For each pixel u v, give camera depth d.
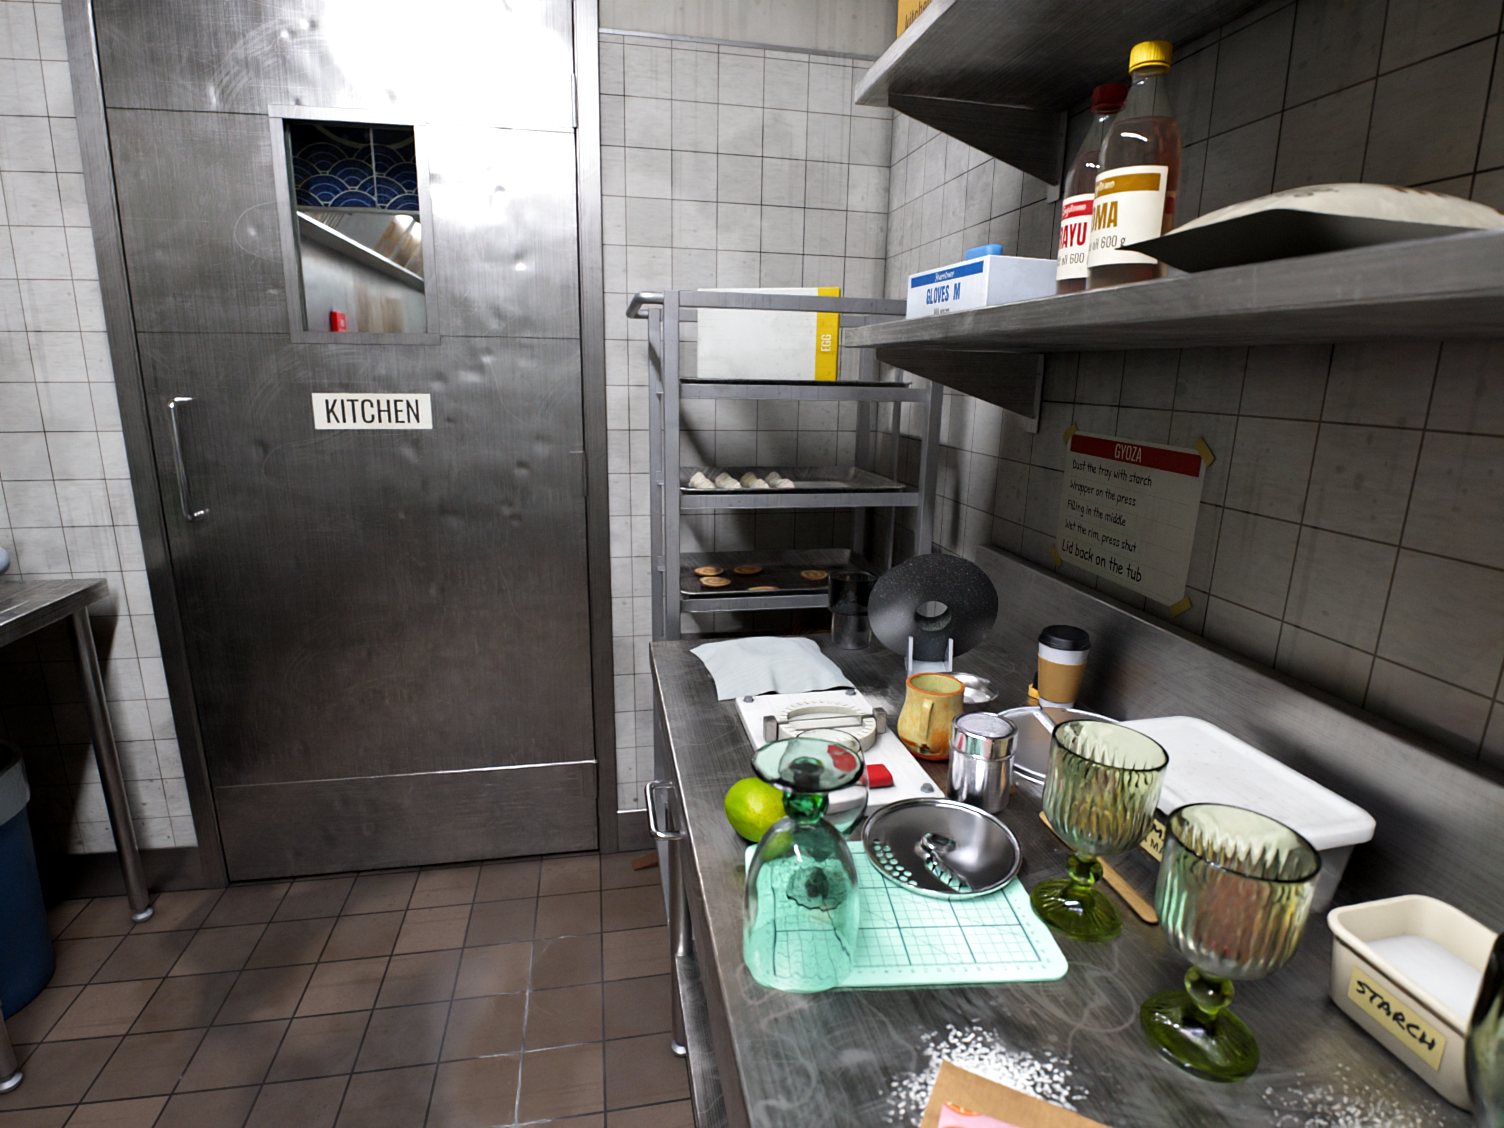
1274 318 0.467
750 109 1.644
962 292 0.965
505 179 1.582
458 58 1.511
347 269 5.071
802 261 1.744
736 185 1.676
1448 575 0.604
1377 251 0.361
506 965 1.611
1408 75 0.615
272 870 1.838
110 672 1.656
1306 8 0.703
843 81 1.667
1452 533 0.600
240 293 1.534
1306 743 0.705
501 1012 1.489
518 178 1.587
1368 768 0.645
